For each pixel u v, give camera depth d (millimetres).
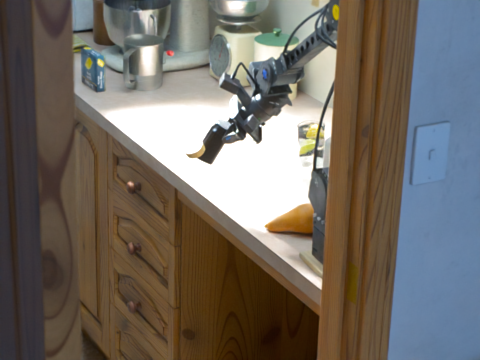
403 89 2368
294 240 2941
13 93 1248
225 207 3097
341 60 2434
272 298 3629
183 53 4036
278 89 2984
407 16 2312
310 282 2765
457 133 2492
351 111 2413
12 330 1438
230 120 3074
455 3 2370
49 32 1141
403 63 2348
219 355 3624
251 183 3228
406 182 2483
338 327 2603
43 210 1208
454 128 2484
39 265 1239
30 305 1306
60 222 1219
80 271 4098
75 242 1232
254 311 3618
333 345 2626
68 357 1281
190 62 3996
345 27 2402
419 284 2600
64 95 1169
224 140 3043
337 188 2505
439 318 2661
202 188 3196
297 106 3729
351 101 2406
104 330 4000
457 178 2536
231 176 3265
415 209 2519
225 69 3854
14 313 1416
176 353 3556
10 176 1346
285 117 3647
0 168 1379
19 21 1180
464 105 2473
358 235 2491
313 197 2794
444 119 2464
